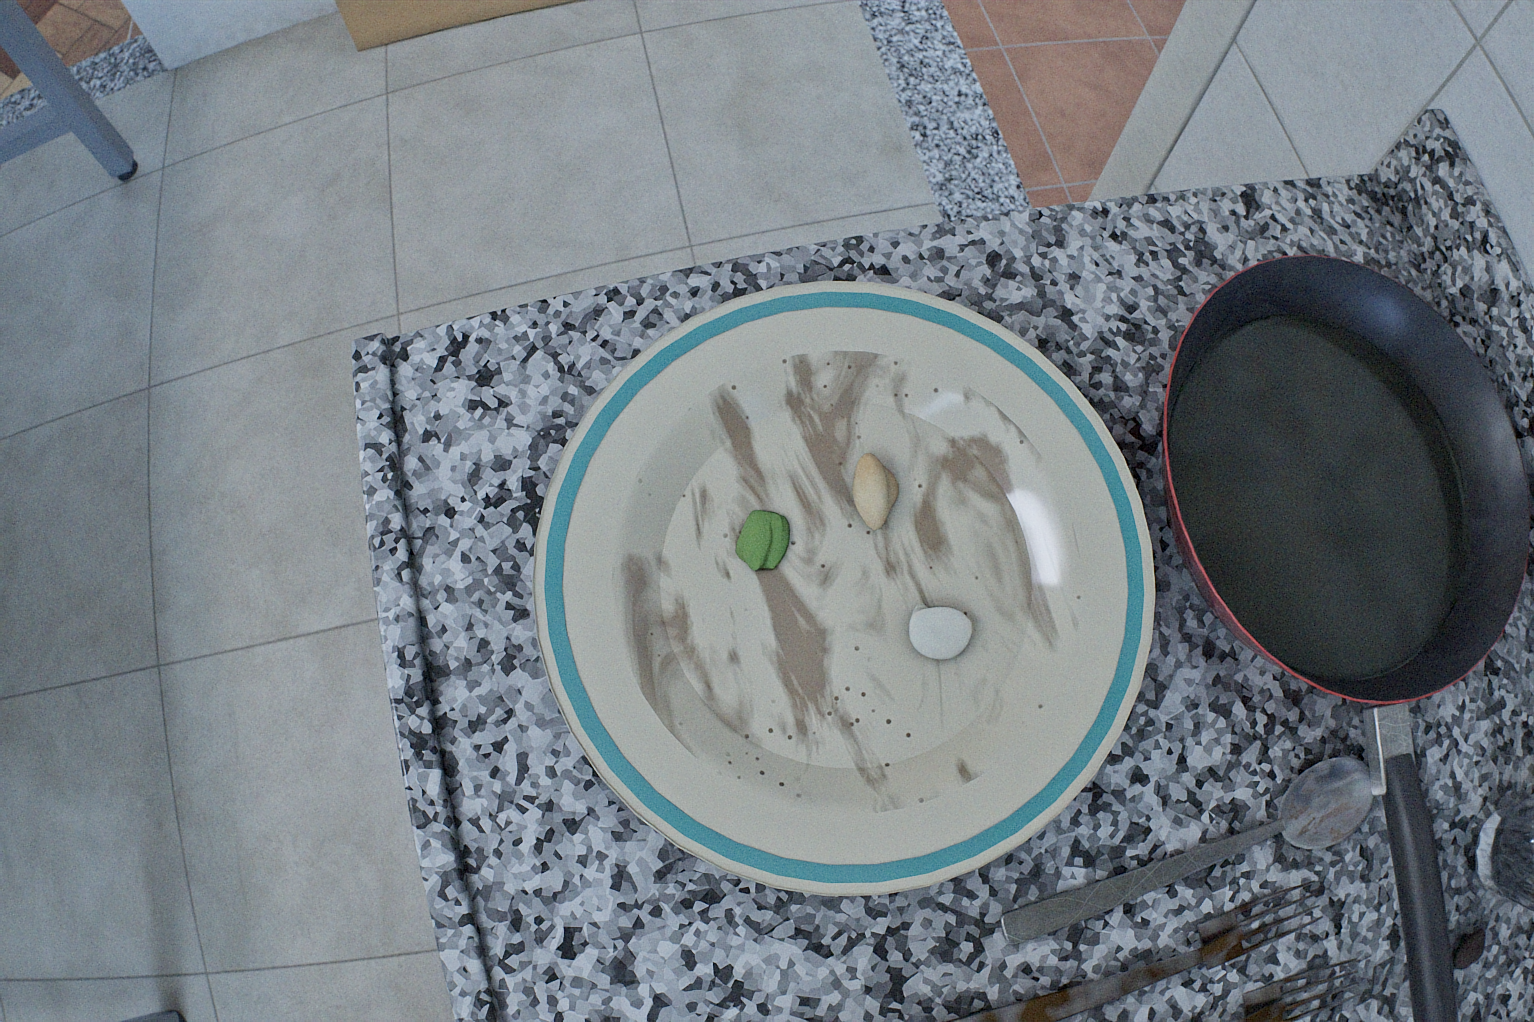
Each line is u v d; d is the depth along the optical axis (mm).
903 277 483
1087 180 1523
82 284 1472
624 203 1499
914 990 394
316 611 1323
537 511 450
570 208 1496
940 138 1539
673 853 410
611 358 470
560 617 391
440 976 1192
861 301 429
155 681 1290
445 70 1579
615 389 417
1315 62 553
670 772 377
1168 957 396
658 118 1544
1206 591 413
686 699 394
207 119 1564
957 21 1614
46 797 1234
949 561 414
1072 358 472
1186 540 404
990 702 398
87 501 1363
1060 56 1597
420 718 417
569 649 388
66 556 1338
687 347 423
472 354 470
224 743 1269
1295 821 407
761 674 401
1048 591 406
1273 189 505
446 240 1482
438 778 410
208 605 1322
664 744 381
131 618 1314
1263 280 449
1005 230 492
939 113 1553
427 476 454
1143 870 401
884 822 373
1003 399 420
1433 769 417
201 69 1600
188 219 1503
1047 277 484
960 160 1527
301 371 1422
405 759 412
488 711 425
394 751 1273
